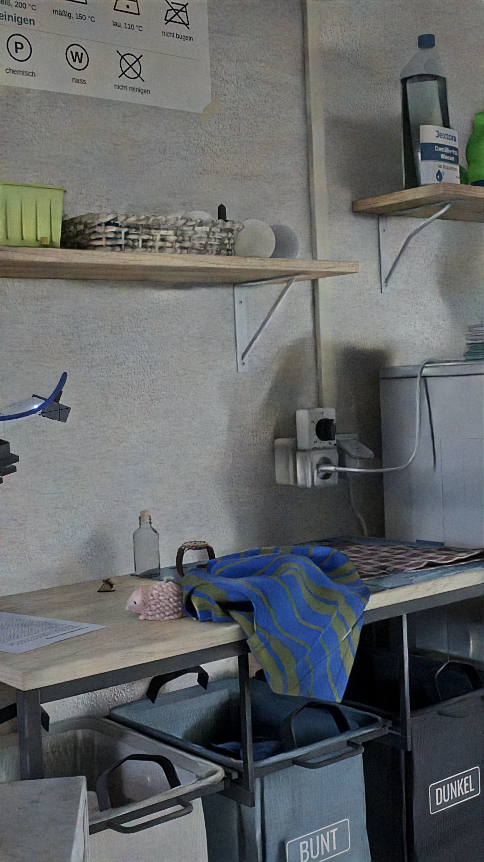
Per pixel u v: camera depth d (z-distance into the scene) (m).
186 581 1.395
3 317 1.605
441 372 1.905
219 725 1.764
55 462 1.661
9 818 0.960
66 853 0.883
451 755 1.660
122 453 1.736
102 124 1.707
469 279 2.258
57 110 1.657
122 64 1.724
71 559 1.680
